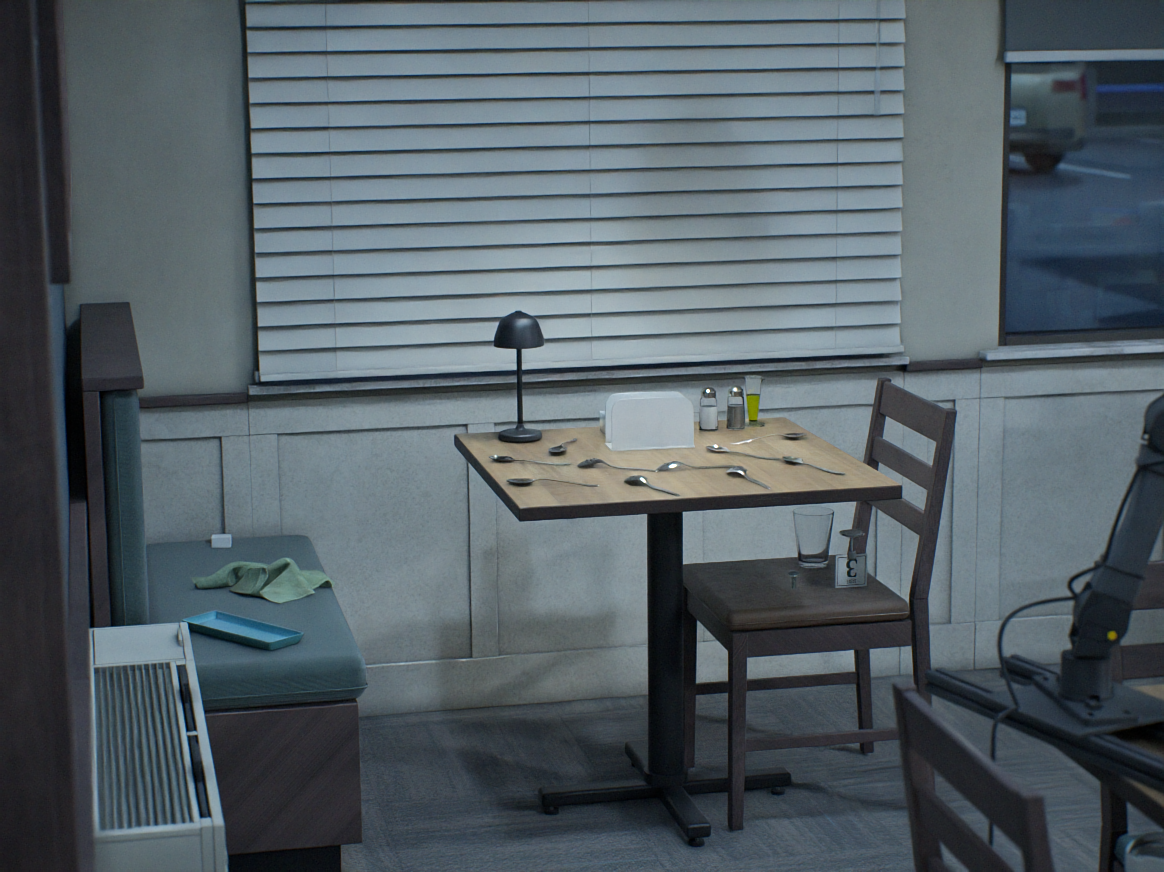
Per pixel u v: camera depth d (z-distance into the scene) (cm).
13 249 190.9
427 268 522.5
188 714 361.6
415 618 542.3
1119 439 573.7
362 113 513.5
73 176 507.0
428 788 493.2
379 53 512.6
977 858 258.7
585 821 472.5
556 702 552.5
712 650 559.0
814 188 540.6
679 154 531.2
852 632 462.6
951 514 567.5
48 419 195.1
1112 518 577.3
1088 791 487.0
